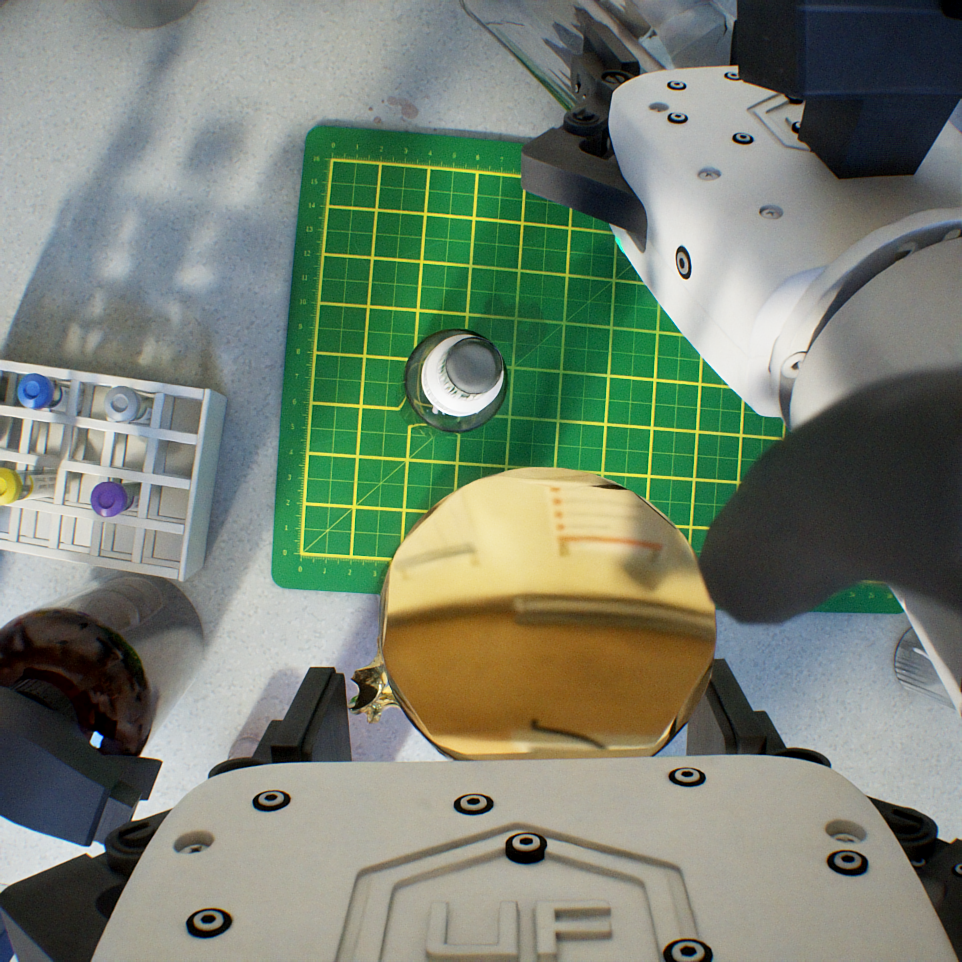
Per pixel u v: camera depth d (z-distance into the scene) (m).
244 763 0.165
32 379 0.389
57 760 0.265
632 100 0.251
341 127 0.487
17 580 0.472
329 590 0.490
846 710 0.532
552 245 0.502
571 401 0.504
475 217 0.497
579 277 0.504
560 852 0.110
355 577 0.492
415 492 0.495
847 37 0.183
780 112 0.245
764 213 0.213
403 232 0.492
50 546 0.420
